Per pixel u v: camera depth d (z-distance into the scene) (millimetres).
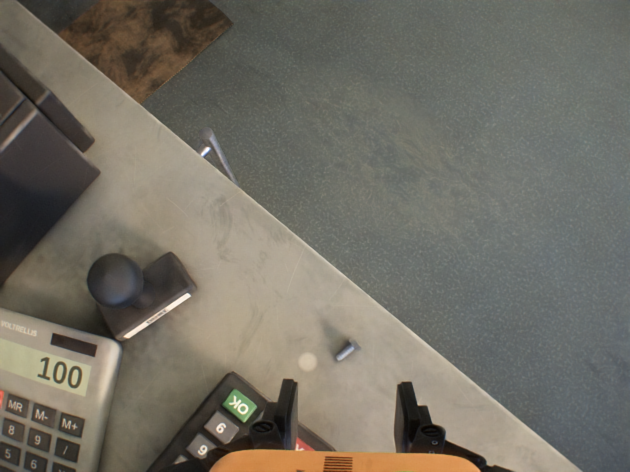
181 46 1526
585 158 1372
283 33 1527
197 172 387
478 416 330
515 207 1347
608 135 1387
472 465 186
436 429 227
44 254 377
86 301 365
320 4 1549
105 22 1579
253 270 365
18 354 338
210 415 313
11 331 342
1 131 288
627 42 1467
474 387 335
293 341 350
